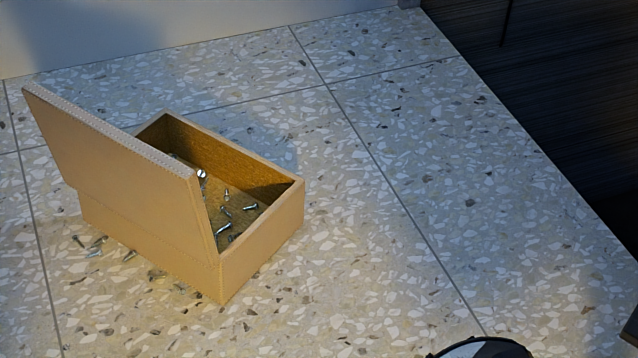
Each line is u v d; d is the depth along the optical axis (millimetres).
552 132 2146
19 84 1380
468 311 1093
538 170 1293
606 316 1099
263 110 1363
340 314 1080
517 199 1246
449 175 1276
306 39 1511
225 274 1045
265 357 1028
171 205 945
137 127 1318
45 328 1042
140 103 1361
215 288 1063
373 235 1180
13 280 1093
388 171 1275
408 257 1154
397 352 1042
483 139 1339
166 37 1455
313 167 1273
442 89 1427
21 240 1142
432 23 1568
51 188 1214
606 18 1940
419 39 1529
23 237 1146
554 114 2100
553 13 1860
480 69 1887
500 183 1269
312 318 1073
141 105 1357
